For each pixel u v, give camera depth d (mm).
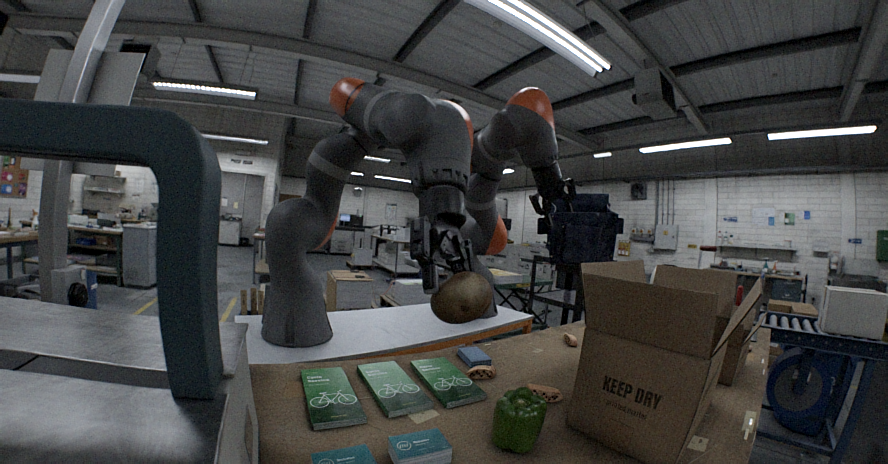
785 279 2770
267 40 3013
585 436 434
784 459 732
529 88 689
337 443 381
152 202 4440
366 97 643
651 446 333
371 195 11342
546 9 2746
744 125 3818
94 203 3545
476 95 4794
